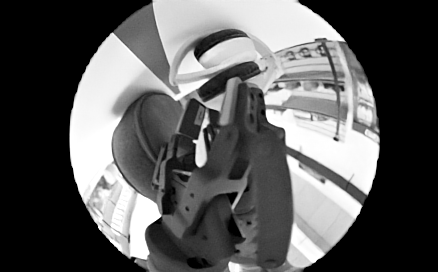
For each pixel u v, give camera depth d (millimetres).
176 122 256
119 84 65
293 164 1872
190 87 510
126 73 61
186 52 90
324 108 586
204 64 98
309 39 119
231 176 54
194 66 212
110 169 418
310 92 770
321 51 248
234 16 54
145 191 113
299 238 645
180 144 83
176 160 74
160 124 149
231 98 54
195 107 95
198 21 50
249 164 55
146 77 112
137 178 105
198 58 92
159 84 185
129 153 98
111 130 148
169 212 50
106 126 107
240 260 108
